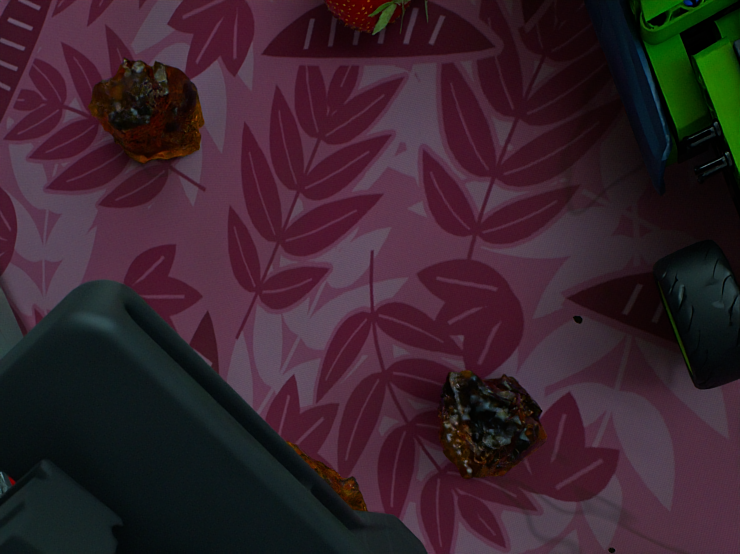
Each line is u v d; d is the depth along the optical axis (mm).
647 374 303
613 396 308
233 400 86
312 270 356
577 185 307
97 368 72
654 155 266
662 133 261
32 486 64
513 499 328
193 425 75
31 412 74
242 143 365
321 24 344
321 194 351
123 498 80
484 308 326
